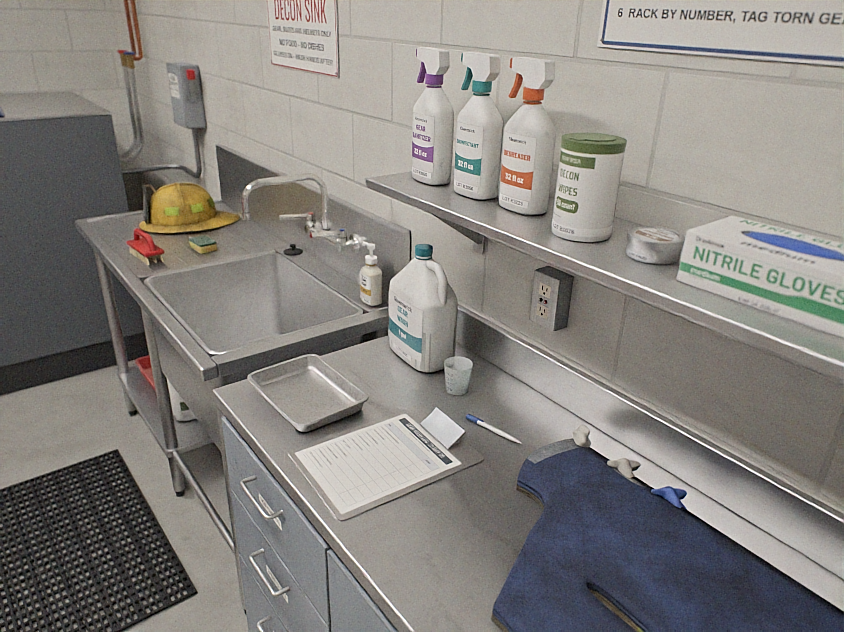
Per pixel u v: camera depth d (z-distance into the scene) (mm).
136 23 3234
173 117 3226
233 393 1461
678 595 953
